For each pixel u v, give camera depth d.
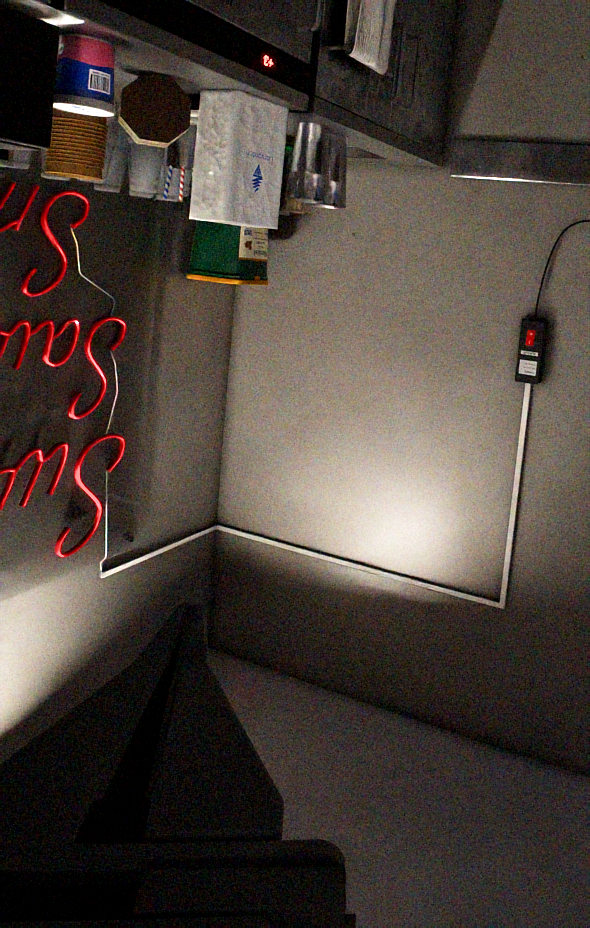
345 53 1.645
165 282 2.191
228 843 0.109
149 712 0.143
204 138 1.425
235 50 1.315
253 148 1.449
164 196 1.724
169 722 0.135
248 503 2.508
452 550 2.246
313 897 0.102
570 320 2.097
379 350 2.314
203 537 2.501
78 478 1.928
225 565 2.551
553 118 2.097
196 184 1.435
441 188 2.224
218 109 1.409
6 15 0.934
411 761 2.106
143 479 2.205
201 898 0.100
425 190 2.243
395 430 2.302
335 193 1.811
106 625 2.130
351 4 1.601
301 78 1.511
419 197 2.250
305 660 2.447
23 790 0.113
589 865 1.780
